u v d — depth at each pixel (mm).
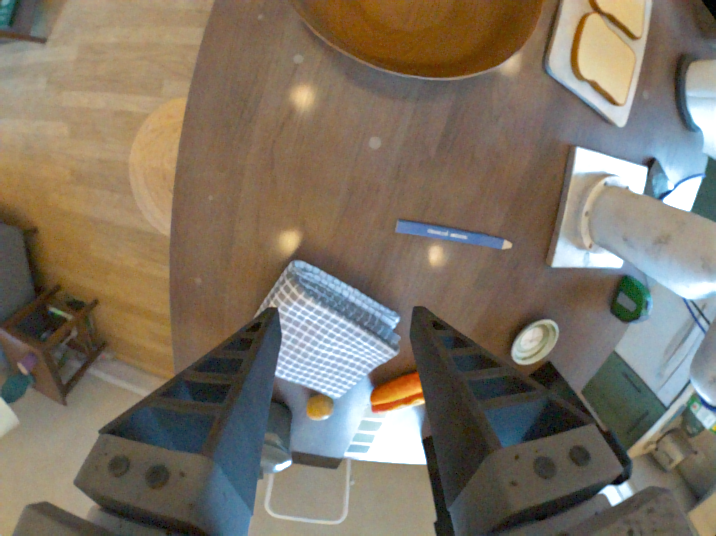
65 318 1252
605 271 394
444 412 66
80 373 1307
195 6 812
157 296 1437
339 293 366
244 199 336
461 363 73
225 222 348
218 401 63
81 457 1015
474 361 73
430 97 287
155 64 913
